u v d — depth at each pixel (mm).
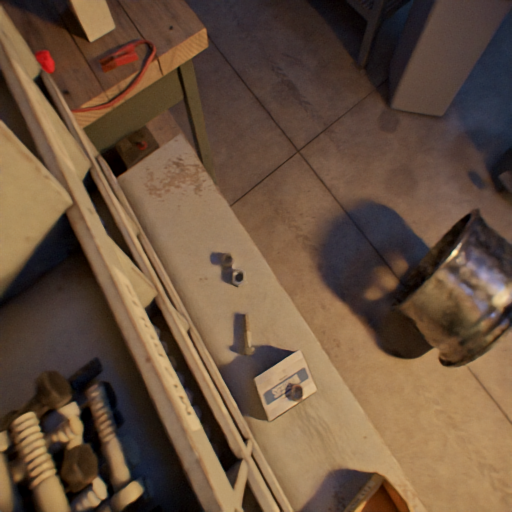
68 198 221
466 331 1106
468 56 1566
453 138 1851
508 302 1043
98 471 195
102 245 224
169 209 797
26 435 158
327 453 619
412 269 1593
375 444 623
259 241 1650
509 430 1354
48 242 233
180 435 177
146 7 891
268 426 635
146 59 827
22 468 166
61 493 152
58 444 172
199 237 771
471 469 1309
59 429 173
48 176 200
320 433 631
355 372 1436
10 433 171
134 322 198
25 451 154
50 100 573
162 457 209
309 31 2149
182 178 826
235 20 2190
